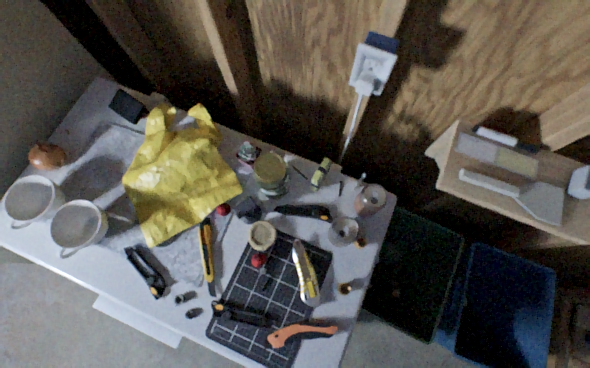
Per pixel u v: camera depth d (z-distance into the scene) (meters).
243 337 0.684
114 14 0.875
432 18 0.551
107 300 0.724
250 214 0.738
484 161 0.601
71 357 1.411
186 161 0.728
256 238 0.739
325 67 0.797
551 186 0.580
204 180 0.774
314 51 0.758
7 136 0.786
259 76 0.969
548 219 0.559
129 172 0.770
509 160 0.601
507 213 0.576
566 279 1.366
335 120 1.026
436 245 1.267
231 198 0.783
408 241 1.419
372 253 0.748
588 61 0.507
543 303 1.056
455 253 1.092
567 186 0.587
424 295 1.170
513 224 1.199
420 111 0.802
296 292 0.715
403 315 1.265
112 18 0.874
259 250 0.744
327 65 0.786
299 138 1.287
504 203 0.575
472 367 1.420
